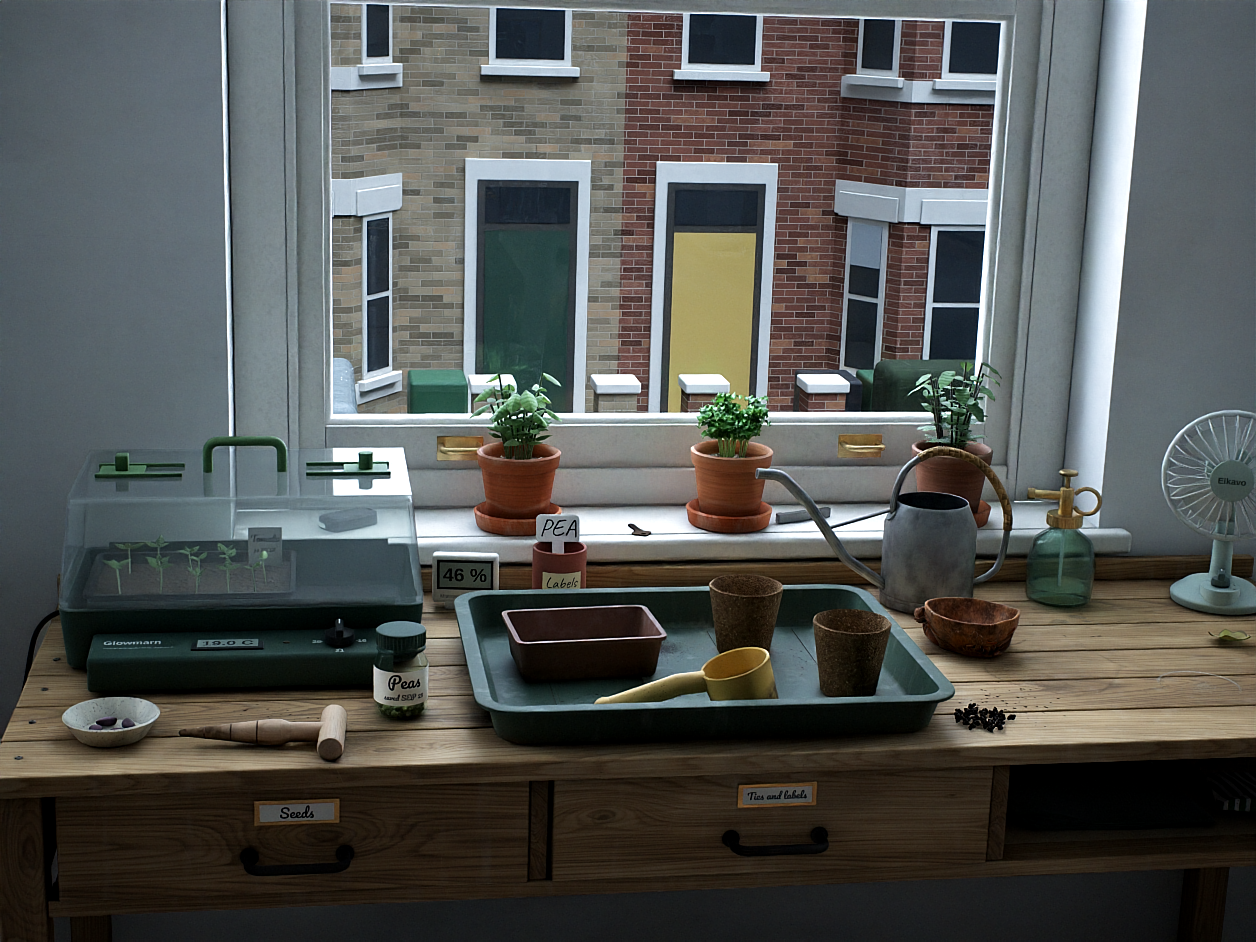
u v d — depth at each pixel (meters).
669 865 1.922
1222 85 2.395
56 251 2.227
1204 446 2.368
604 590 2.235
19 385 2.258
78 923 2.352
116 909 1.852
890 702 1.913
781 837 1.934
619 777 1.874
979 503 2.540
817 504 2.580
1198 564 2.504
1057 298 2.566
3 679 2.339
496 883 1.899
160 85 2.201
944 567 2.307
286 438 2.452
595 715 1.883
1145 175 2.408
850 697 1.920
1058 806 2.112
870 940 2.610
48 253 2.227
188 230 2.245
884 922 2.607
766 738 1.929
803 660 2.145
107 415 2.282
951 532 2.300
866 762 1.911
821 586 2.276
